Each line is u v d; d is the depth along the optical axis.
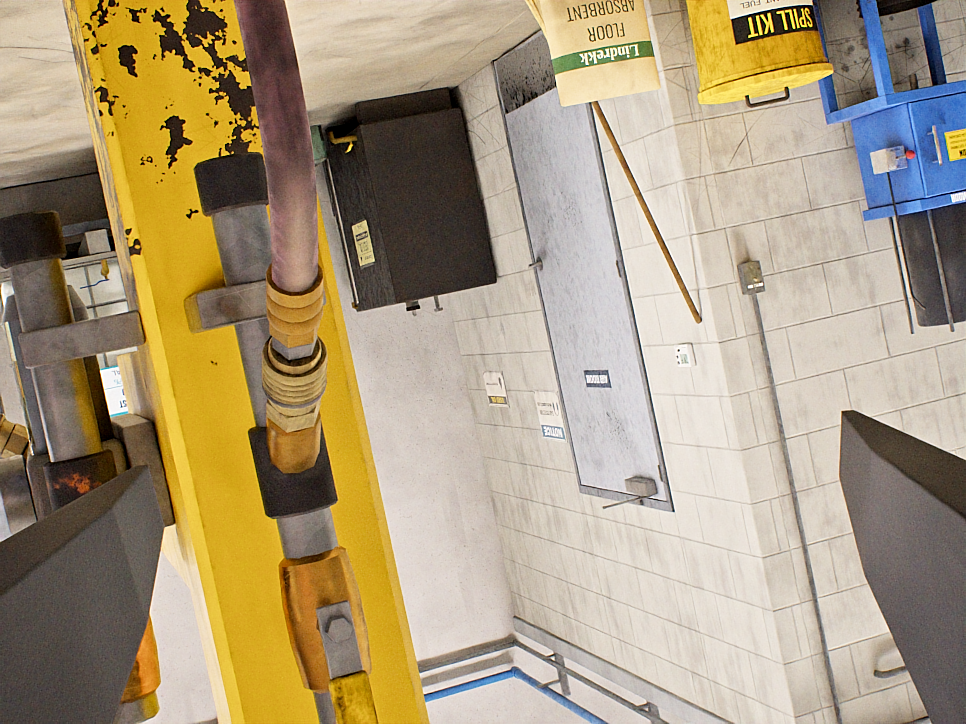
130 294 0.797
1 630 0.144
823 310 5.588
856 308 5.628
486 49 6.750
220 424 0.749
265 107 0.549
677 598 6.351
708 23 5.102
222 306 0.690
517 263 7.425
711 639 6.096
